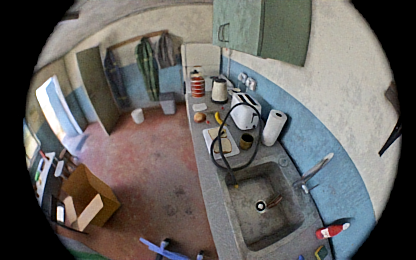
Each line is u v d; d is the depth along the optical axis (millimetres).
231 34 539
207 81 1583
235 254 299
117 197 1116
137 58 1705
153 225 959
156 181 1411
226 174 613
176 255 680
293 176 575
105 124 1867
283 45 364
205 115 934
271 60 697
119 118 2453
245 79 1113
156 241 808
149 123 2305
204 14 1514
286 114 688
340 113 301
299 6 206
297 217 423
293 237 307
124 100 2245
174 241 851
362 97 166
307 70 435
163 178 1457
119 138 1951
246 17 348
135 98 2387
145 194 1247
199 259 636
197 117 900
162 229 942
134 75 2022
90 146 1703
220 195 527
